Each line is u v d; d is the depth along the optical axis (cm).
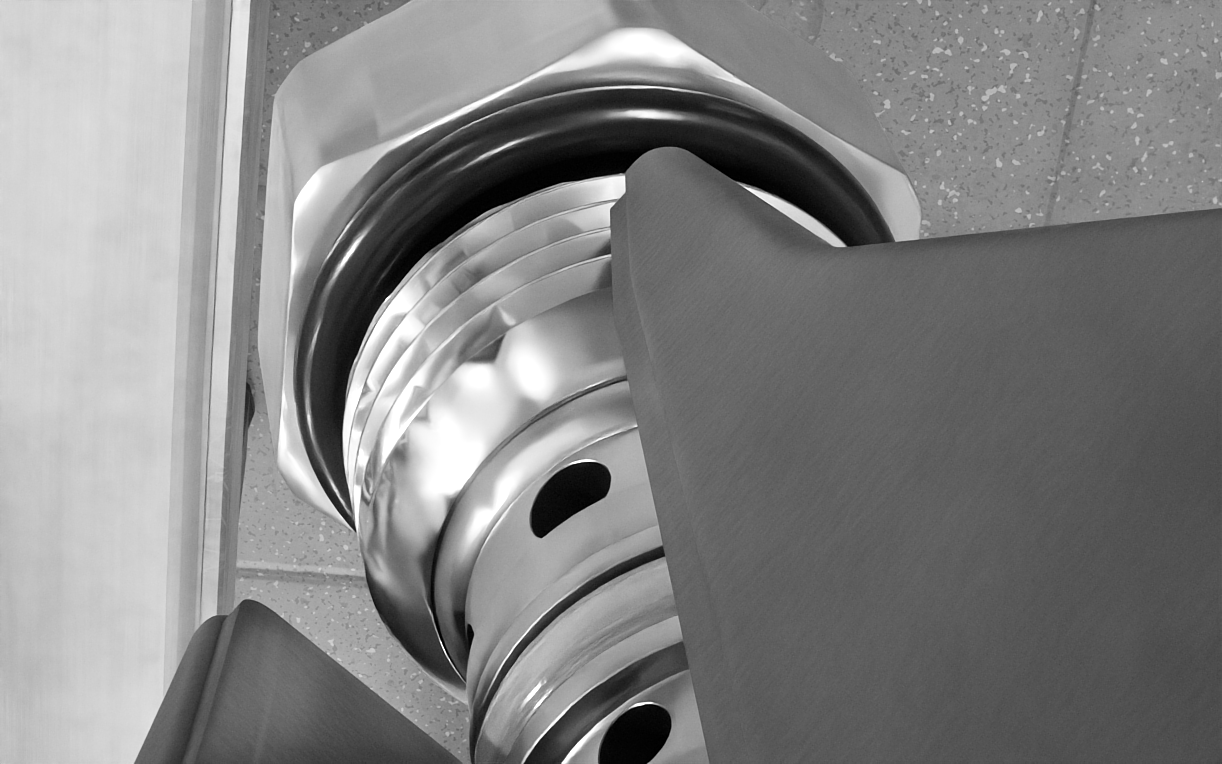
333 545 135.3
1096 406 5.1
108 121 24.6
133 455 26.4
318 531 134.8
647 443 7.6
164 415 26.2
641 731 9.4
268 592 136.6
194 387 26.2
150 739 9.9
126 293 25.5
